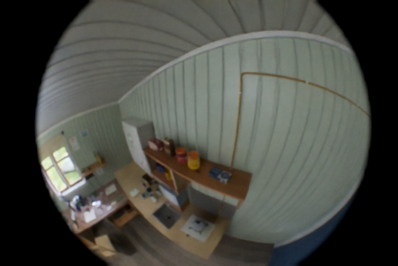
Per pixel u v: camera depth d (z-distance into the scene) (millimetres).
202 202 949
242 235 908
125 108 1252
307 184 349
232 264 466
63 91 156
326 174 257
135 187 1213
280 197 482
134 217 1230
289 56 271
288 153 401
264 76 369
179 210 969
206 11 193
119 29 145
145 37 257
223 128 566
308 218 320
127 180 1302
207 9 183
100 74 347
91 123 992
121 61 350
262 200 560
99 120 1126
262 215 609
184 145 768
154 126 913
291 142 382
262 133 454
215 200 815
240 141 529
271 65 334
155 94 767
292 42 234
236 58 402
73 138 670
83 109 742
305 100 295
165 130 835
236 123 511
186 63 540
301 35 177
